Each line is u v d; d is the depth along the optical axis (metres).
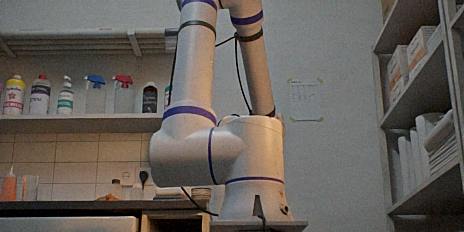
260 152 1.470
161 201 1.976
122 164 2.645
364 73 2.776
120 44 2.728
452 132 1.827
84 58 2.825
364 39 2.833
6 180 2.268
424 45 2.236
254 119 1.497
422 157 2.202
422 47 2.251
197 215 2.005
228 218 1.423
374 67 2.731
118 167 2.631
